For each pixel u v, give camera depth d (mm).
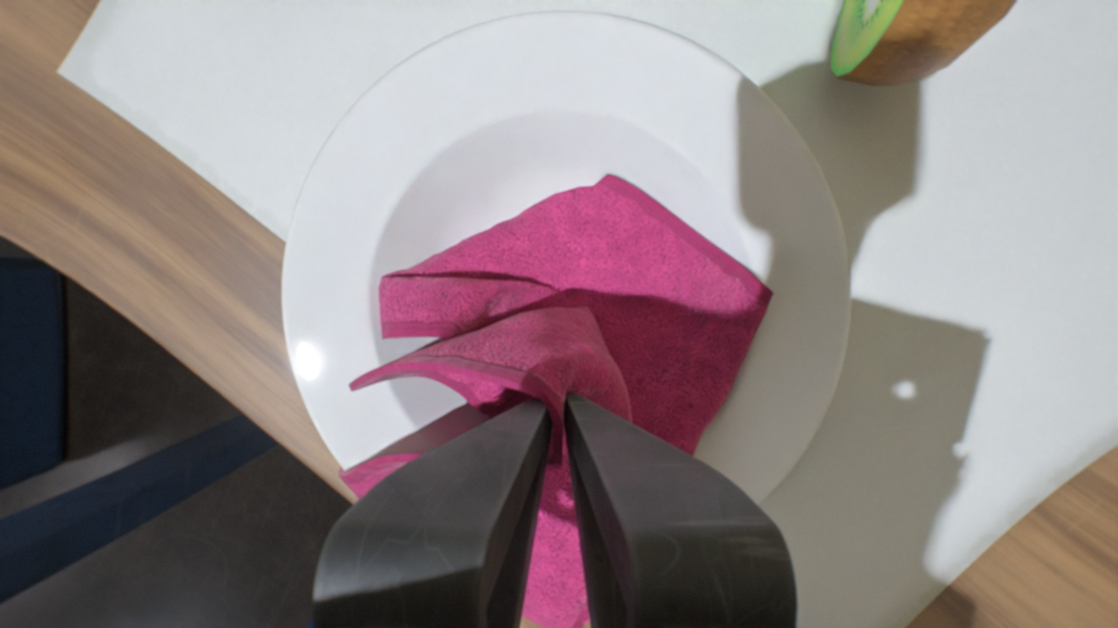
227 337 232
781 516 224
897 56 164
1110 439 212
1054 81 199
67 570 1269
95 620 1279
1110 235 204
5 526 380
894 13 156
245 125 220
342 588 67
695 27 205
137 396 1215
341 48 214
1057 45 198
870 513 221
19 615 1282
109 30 220
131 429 1225
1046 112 200
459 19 210
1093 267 205
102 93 223
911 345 213
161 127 223
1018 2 197
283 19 215
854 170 207
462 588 67
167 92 221
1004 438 214
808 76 204
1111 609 220
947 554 221
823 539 224
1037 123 201
